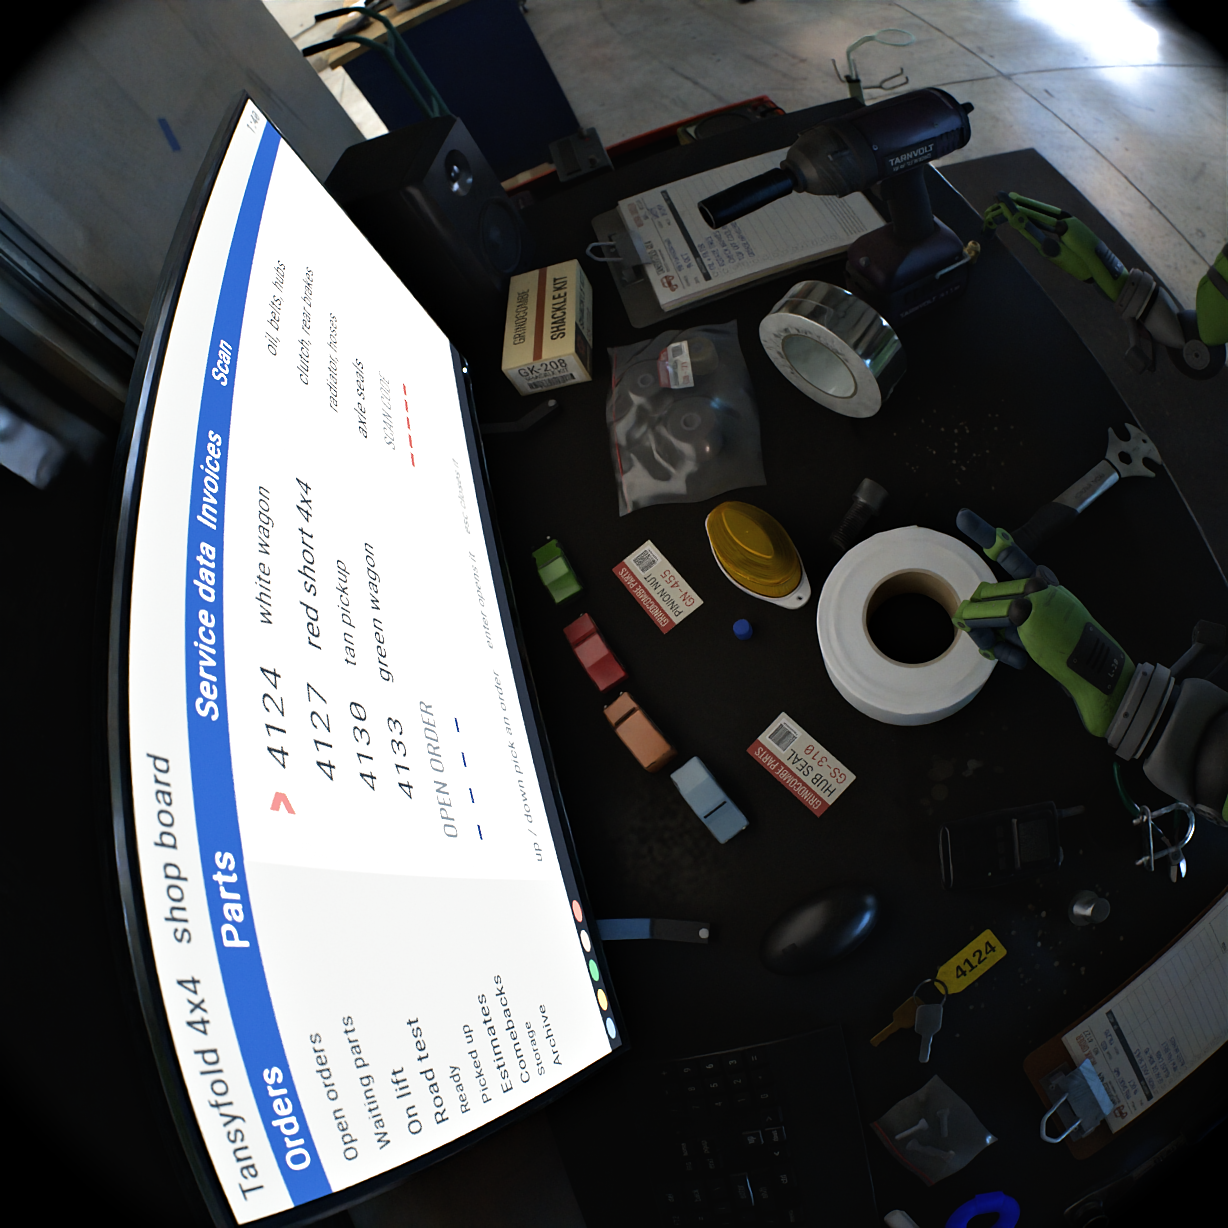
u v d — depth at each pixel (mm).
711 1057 513
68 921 2163
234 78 1240
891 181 570
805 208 799
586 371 797
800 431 712
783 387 736
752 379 750
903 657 607
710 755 630
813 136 513
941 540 577
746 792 609
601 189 942
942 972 501
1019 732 552
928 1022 484
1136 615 546
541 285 820
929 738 576
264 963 227
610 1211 490
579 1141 529
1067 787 521
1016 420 644
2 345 610
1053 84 2143
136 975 168
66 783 1751
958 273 672
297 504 379
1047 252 593
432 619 496
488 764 493
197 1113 156
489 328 897
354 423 481
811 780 595
